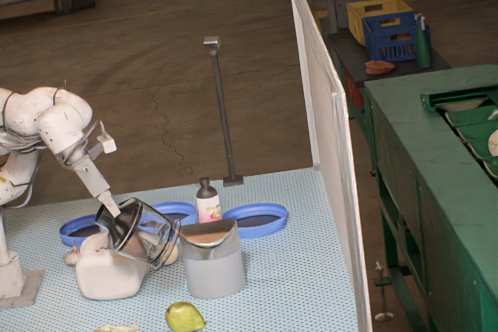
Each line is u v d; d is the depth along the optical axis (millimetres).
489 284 2447
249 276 2801
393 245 4318
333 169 2778
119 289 2751
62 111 2494
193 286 2715
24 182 2856
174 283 2823
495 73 4039
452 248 2877
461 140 3571
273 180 3444
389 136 3764
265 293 2695
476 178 3071
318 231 3013
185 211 3262
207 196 2861
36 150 2786
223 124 3412
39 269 2984
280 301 2642
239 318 2587
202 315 2629
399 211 3789
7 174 2851
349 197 2190
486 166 3117
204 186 2869
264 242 2994
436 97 3854
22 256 3135
